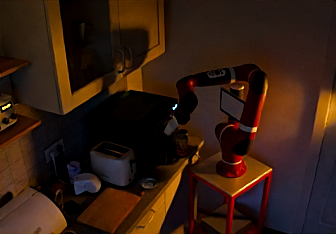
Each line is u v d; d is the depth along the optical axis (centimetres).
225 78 212.2
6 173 184.1
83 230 185.9
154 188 216.0
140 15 211.3
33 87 170.2
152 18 224.2
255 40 237.5
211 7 241.3
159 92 291.0
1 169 180.6
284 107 248.5
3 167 181.6
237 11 234.4
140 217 196.3
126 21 198.6
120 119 228.8
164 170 231.5
